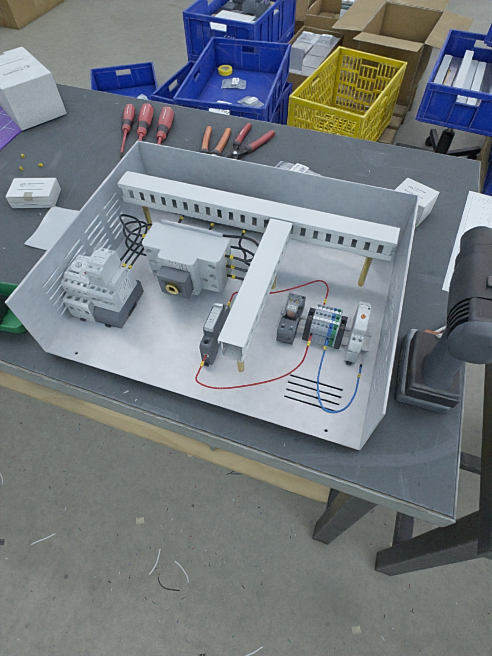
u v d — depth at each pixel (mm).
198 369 638
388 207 697
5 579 1234
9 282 766
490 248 494
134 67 2706
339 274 740
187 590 1213
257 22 2038
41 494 1367
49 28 3360
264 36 2182
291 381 624
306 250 773
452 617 1169
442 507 543
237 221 681
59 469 1411
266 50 2067
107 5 3605
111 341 668
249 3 2284
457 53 2063
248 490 1365
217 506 1339
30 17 3411
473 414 1500
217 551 1268
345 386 619
